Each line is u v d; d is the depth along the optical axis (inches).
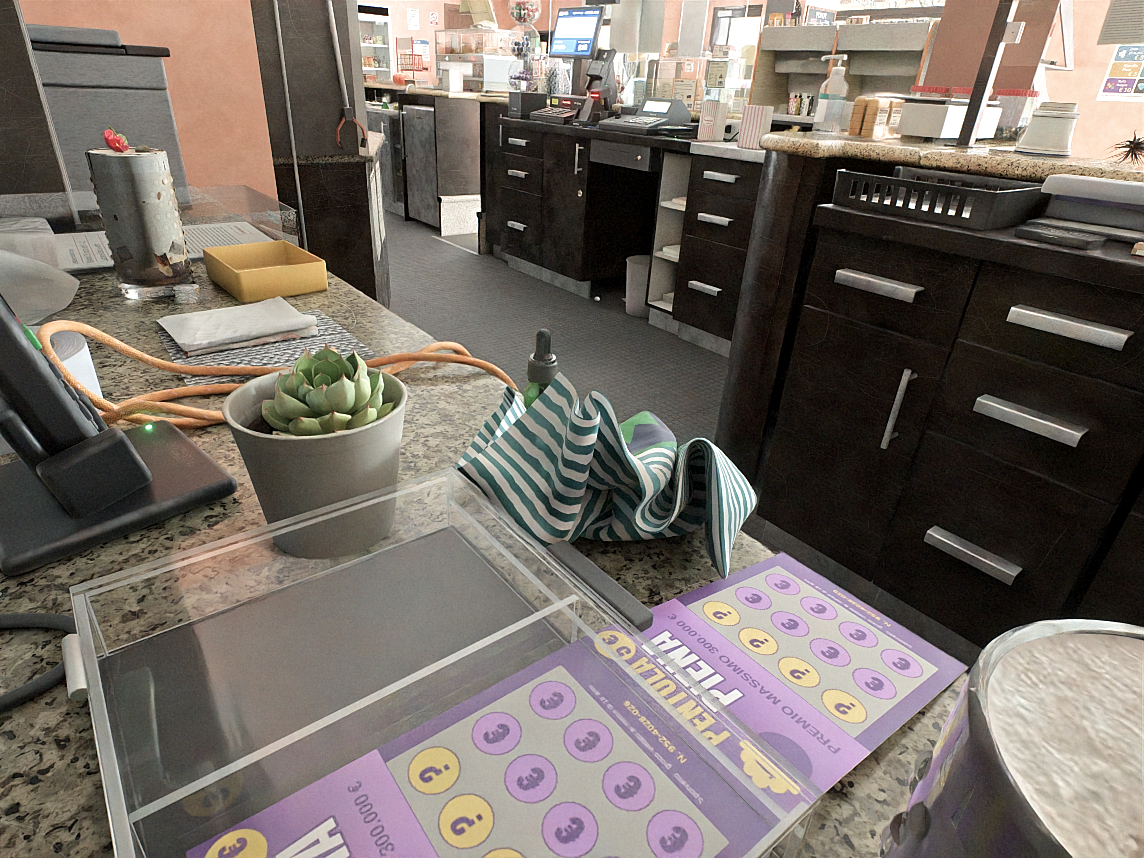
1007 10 58.04
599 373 107.31
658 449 13.78
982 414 47.23
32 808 9.01
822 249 53.78
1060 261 40.59
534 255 151.98
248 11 69.48
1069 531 44.70
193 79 68.93
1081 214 47.29
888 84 99.58
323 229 84.55
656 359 114.09
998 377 45.82
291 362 22.98
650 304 127.28
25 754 9.70
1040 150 56.48
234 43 69.84
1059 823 3.55
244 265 32.62
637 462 12.44
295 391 12.86
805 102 103.55
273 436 12.00
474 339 118.45
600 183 133.99
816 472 59.52
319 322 26.75
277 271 28.89
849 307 53.17
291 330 24.86
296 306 28.54
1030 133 57.14
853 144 62.67
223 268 29.14
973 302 45.90
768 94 110.28
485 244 175.30
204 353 23.12
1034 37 77.68
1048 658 4.62
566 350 115.82
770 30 102.51
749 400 75.80
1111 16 53.19
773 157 67.00
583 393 100.07
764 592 13.26
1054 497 44.91
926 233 46.29
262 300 29.04
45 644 11.52
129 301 28.05
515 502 13.30
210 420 18.16
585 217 135.22
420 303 135.58
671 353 117.04
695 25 121.44
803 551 65.80
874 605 60.88
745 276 74.46
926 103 69.64
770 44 103.55
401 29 428.48
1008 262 42.79
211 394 20.55
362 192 85.70
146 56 40.26
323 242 85.20
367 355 23.89
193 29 67.30
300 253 32.06
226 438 18.17
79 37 37.98
